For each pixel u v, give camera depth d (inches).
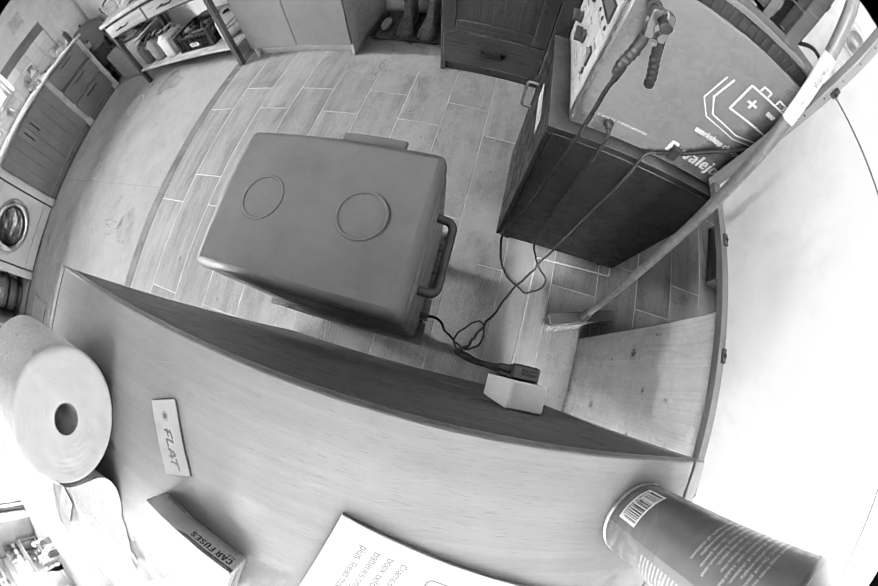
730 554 3.03
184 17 53.62
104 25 27.30
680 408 20.06
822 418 6.60
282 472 7.96
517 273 47.41
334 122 52.44
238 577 6.87
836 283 7.17
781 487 7.72
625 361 30.96
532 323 46.09
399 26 55.80
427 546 7.61
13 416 2.78
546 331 45.88
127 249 48.14
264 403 8.33
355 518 7.76
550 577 7.32
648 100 16.67
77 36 26.97
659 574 4.39
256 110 53.58
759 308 13.81
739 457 12.07
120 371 8.32
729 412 14.45
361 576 7.21
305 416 8.29
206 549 6.41
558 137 23.46
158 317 9.72
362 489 7.94
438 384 22.91
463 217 48.94
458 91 53.90
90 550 6.12
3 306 34.49
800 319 9.96
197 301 46.28
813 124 7.43
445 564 7.35
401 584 7.18
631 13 10.87
